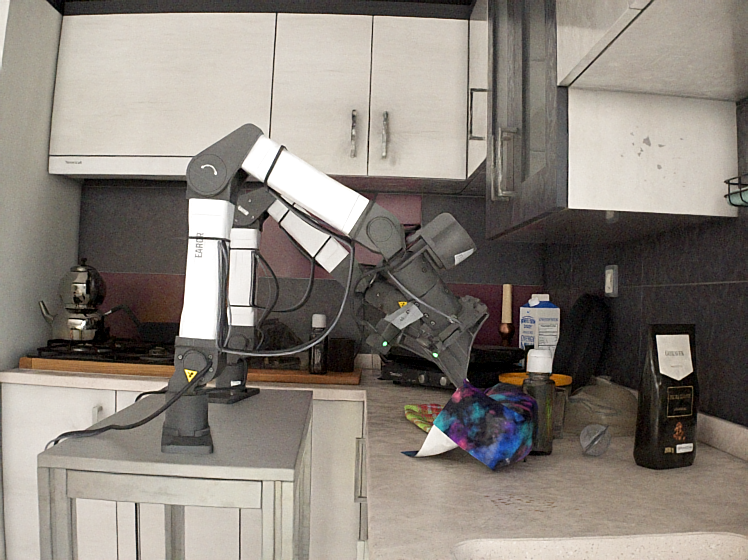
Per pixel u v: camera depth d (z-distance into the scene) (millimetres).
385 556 693
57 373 2026
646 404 1087
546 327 2124
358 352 2573
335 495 2011
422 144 2322
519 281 2641
